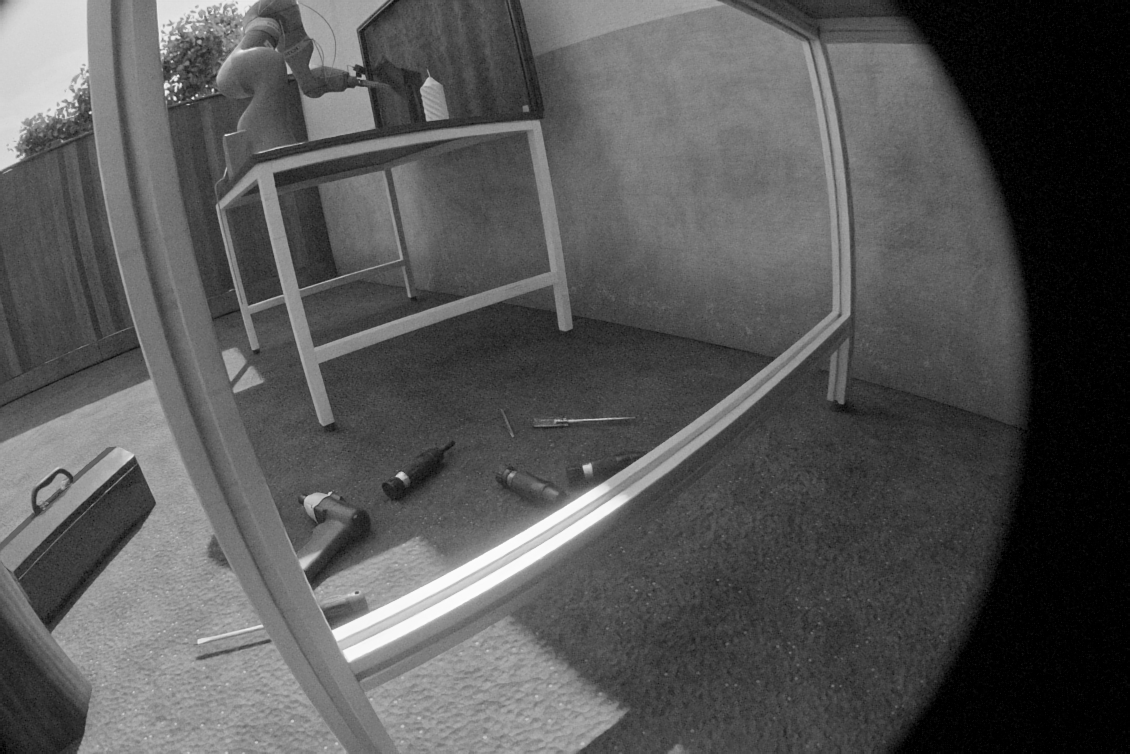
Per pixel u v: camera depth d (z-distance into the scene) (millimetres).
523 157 1866
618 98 1393
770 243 1158
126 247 250
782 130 993
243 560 325
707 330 1445
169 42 9683
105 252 3118
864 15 528
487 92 1706
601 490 551
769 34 887
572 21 1389
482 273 2382
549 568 496
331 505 944
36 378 2971
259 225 3702
